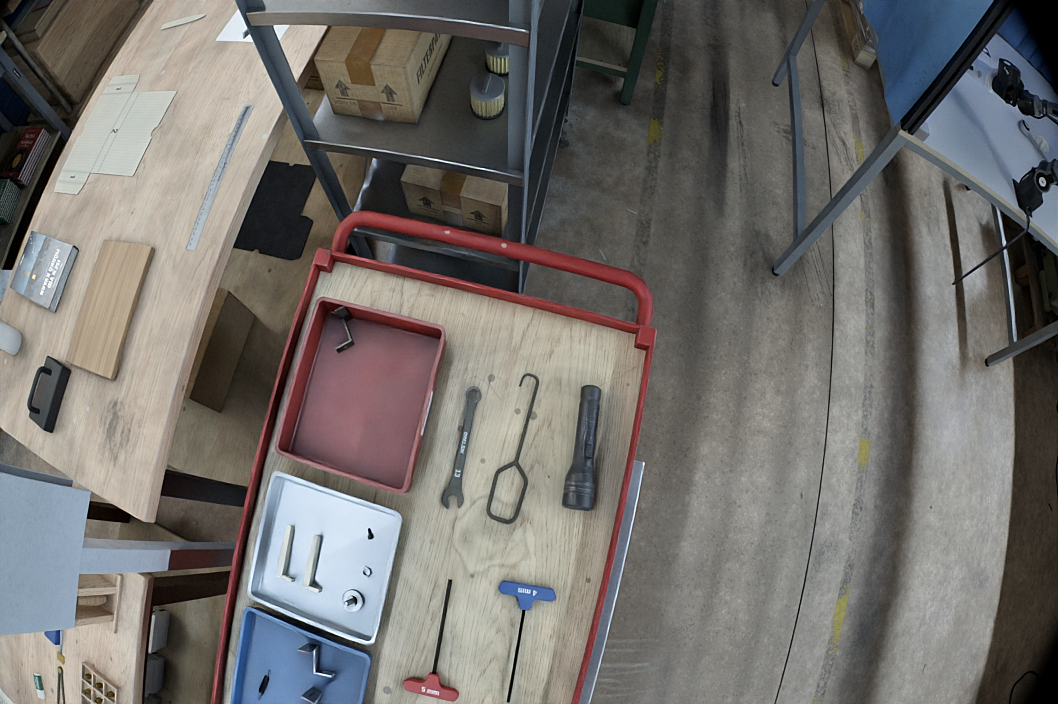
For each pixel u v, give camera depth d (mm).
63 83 1785
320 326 834
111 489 800
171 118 989
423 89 965
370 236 1345
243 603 747
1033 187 903
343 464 799
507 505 792
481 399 828
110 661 773
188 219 925
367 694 720
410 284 870
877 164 1152
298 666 723
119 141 979
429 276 847
